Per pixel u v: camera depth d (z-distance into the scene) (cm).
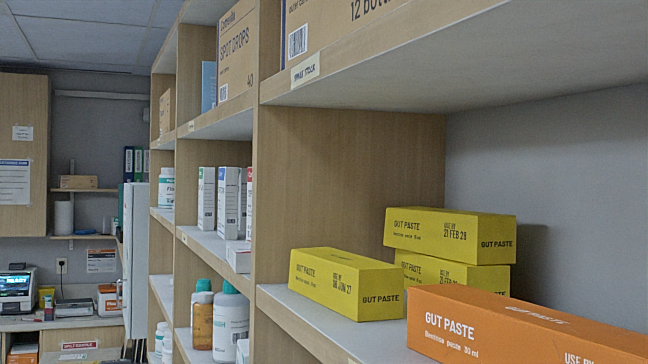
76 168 453.0
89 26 313.3
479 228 50.9
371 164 67.5
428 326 39.0
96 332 401.3
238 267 69.9
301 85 50.2
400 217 61.6
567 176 52.0
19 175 411.0
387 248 68.3
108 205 460.4
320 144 65.7
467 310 35.6
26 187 412.4
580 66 38.7
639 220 45.0
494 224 51.5
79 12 285.7
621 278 46.5
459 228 52.9
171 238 200.8
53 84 447.1
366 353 39.6
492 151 62.0
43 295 427.4
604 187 48.2
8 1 269.2
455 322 36.5
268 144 63.9
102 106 457.9
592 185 49.3
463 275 50.9
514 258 52.4
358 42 39.2
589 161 49.7
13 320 393.7
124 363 356.2
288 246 64.7
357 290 47.9
